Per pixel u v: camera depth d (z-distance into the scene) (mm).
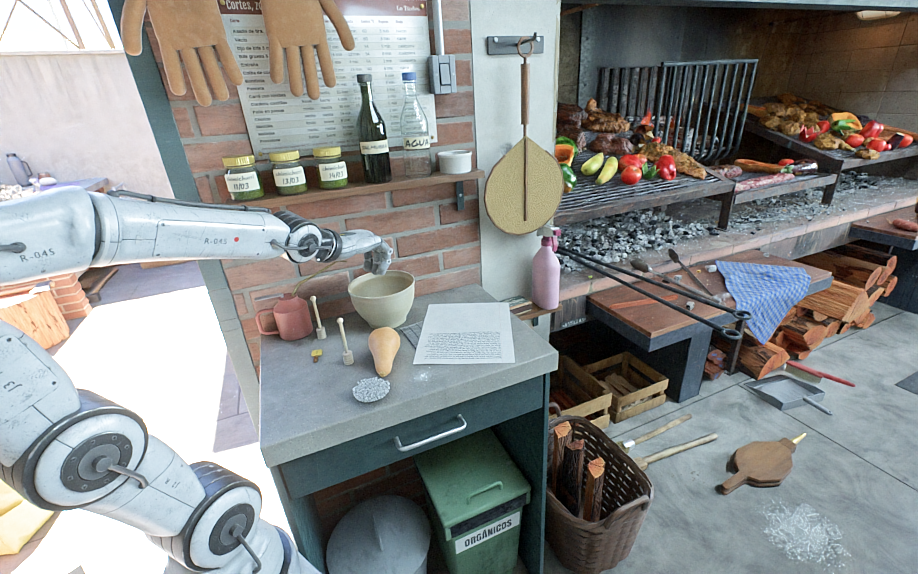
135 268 4189
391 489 1435
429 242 1155
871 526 1440
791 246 1897
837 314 2094
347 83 930
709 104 2212
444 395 826
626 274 1461
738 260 1710
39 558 1494
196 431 2038
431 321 1054
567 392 2140
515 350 925
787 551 1379
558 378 2169
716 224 1960
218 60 828
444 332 1005
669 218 1980
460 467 1236
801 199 2258
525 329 1003
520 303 1286
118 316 3228
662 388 1979
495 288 1306
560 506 1245
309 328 1031
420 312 1109
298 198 898
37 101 3714
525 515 1279
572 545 1271
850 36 2658
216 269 960
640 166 1727
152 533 571
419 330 1020
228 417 2119
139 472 528
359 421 766
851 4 1710
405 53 956
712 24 2565
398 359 917
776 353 2186
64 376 459
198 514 598
